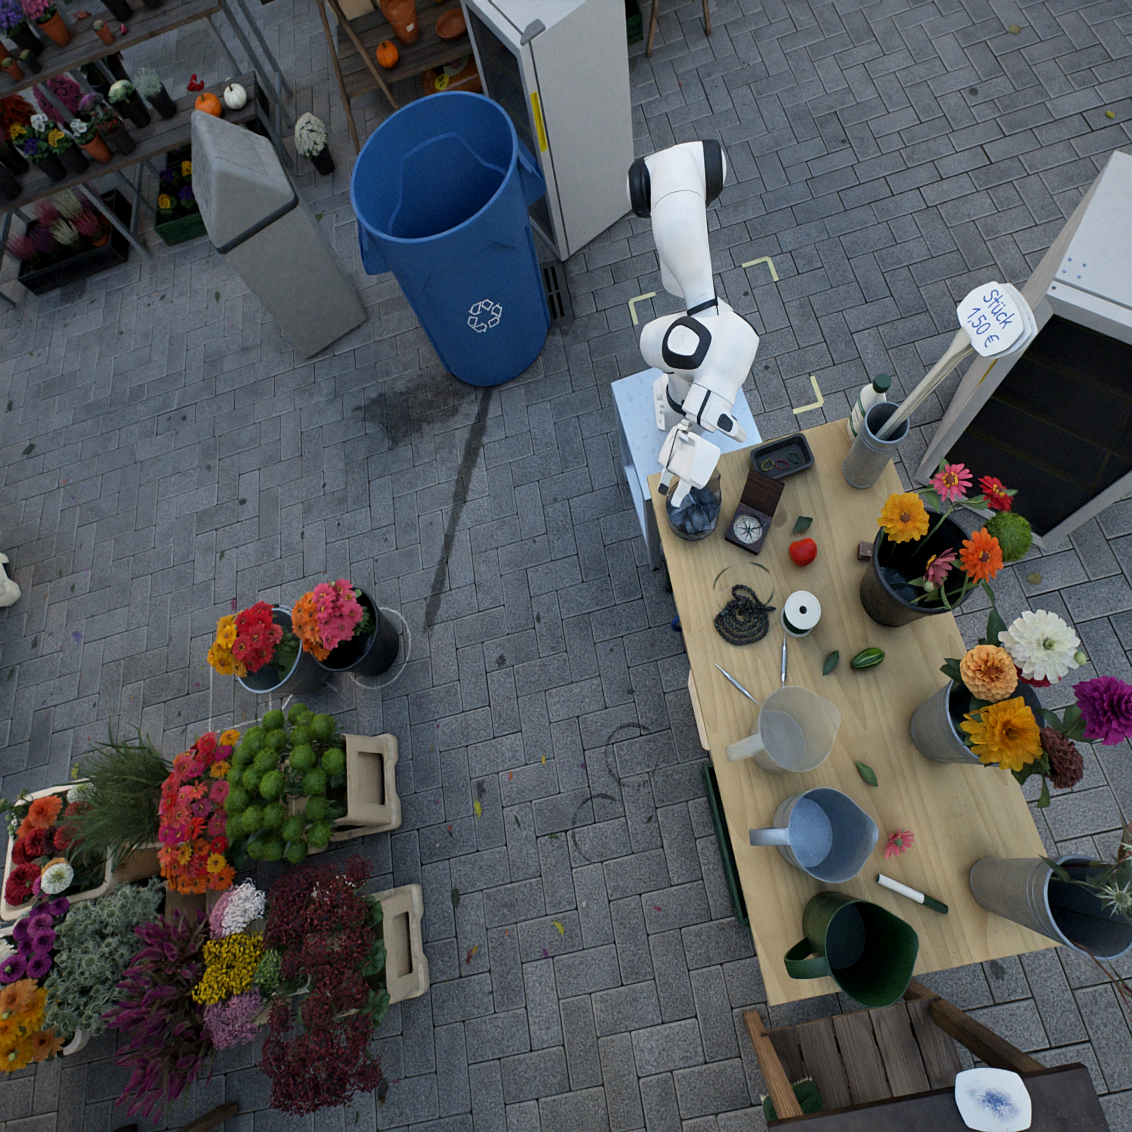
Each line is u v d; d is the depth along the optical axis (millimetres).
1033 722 876
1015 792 1214
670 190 1130
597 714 2147
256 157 2280
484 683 2255
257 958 1669
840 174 2674
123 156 2899
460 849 2092
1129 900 735
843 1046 1543
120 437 2965
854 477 1432
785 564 1437
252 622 2007
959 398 2032
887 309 2429
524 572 2361
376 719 2287
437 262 2003
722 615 1412
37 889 1853
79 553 2788
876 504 1441
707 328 1084
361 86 3026
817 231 2603
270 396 2873
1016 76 2668
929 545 1266
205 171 2192
